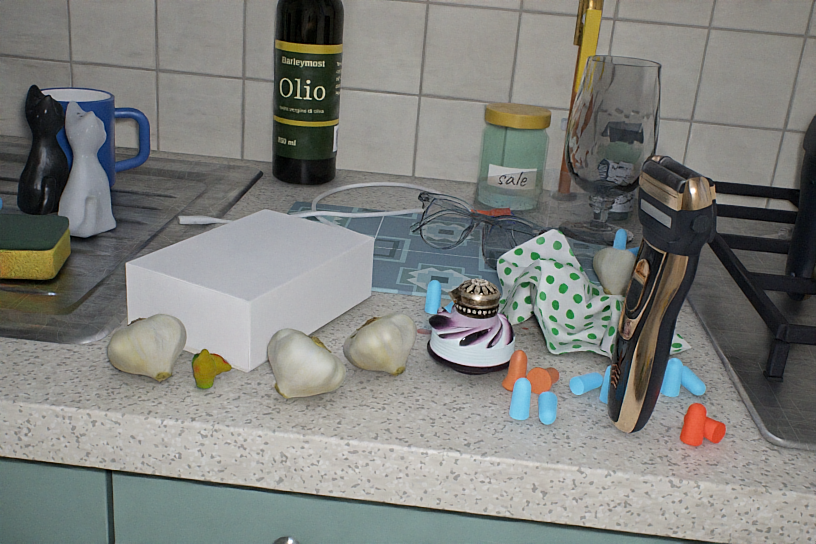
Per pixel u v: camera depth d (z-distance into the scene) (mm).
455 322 577
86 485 574
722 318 700
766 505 490
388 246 806
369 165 1060
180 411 515
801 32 967
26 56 1051
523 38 994
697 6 967
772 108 997
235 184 953
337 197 950
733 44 977
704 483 489
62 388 528
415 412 535
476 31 996
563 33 989
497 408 548
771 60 980
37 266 676
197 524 576
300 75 937
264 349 574
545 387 565
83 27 1033
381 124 1042
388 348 555
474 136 1037
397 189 999
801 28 966
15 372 542
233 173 996
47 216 723
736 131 1009
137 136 1072
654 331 496
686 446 524
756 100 996
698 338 674
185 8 1015
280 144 971
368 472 505
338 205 923
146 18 1023
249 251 624
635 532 504
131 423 507
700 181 459
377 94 1030
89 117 744
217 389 542
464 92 1021
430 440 507
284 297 581
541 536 557
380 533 567
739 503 491
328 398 543
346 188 979
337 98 969
